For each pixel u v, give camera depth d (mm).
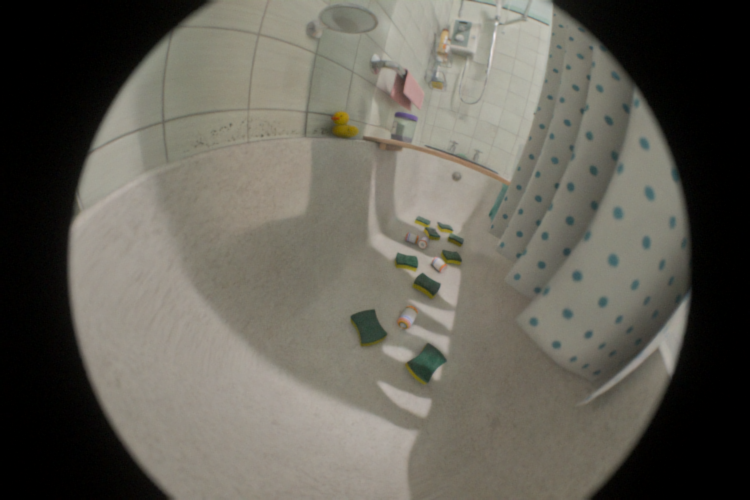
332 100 329
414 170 1006
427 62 585
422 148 472
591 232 68
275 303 347
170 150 101
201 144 144
